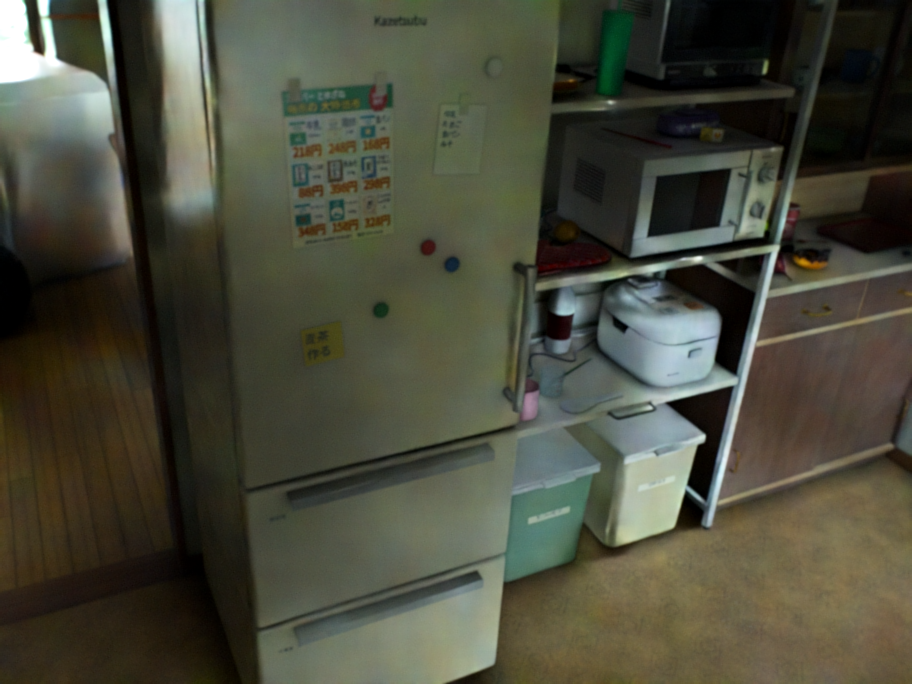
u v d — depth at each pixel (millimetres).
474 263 1620
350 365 1598
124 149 1932
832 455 3066
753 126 2403
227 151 1320
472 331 1691
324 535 1756
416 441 1753
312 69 1322
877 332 2850
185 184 1622
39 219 4038
